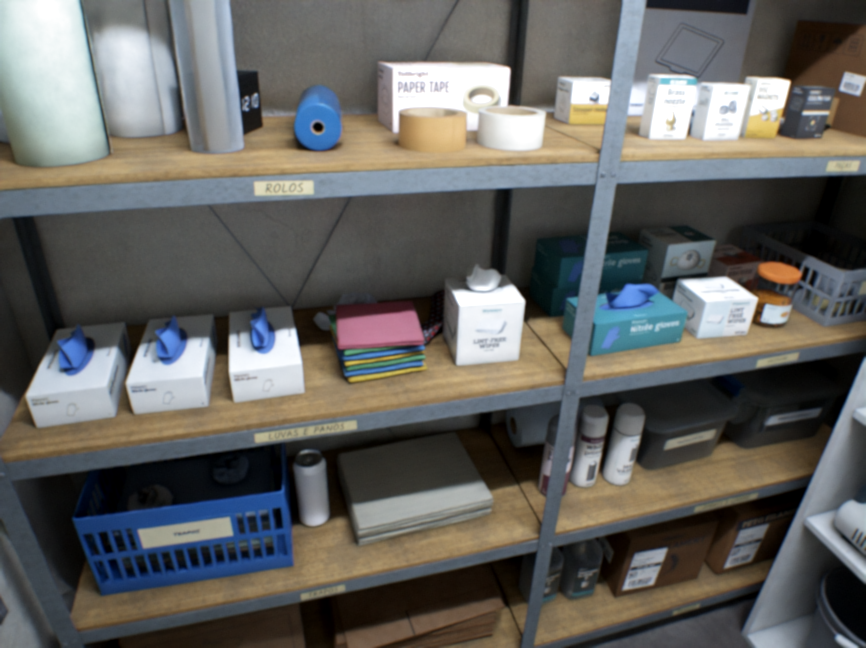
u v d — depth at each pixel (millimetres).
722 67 1231
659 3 1130
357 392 1015
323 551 1206
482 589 1487
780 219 1556
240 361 978
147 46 853
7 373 1070
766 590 1514
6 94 693
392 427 1519
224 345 1136
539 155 858
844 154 1009
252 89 934
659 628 1634
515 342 1101
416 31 1098
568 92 1087
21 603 1010
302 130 819
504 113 943
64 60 697
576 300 1196
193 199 750
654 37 1160
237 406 969
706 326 1206
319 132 830
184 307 1221
